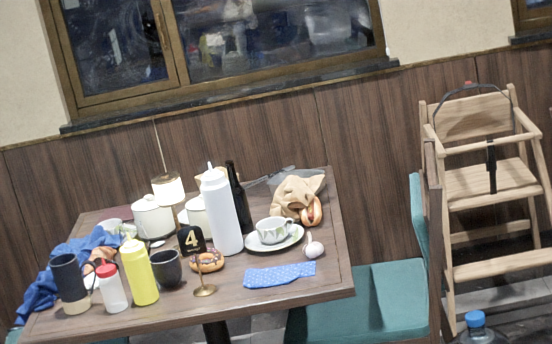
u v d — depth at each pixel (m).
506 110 3.346
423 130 3.389
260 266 2.443
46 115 3.536
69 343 2.288
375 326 2.555
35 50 3.446
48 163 3.590
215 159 3.584
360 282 2.812
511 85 3.335
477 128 3.371
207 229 2.644
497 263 3.175
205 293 2.341
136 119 3.525
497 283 3.574
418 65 3.450
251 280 2.358
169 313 2.289
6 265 3.747
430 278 2.467
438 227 2.409
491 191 3.167
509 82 3.474
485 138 3.568
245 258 2.510
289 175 2.797
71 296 2.366
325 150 3.586
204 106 3.507
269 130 3.543
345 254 2.404
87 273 2.597
